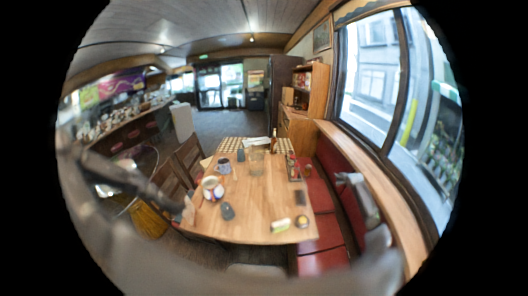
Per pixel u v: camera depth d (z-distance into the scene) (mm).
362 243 394
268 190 697
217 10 1056
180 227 434
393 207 258
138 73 2590
